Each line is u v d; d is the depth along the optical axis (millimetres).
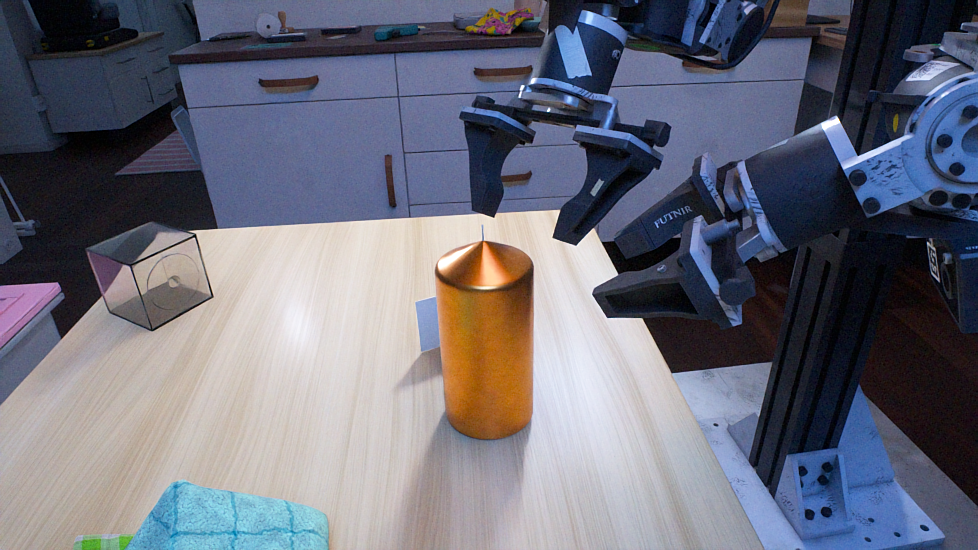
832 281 555
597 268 691
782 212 312
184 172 3323
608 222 1963
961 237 301
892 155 276
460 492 415
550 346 561
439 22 2049
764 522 659
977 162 266
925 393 1541
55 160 3628
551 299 635
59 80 3674
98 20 3719
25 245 2542
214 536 336
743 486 705
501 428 453
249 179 1819
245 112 1726
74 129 3819
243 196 1843
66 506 412
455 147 1815
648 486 414
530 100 434
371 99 1733
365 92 1722
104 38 3725
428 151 1827
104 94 3733
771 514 668
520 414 457
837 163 296
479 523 392
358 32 1885
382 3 2040
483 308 402
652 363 534
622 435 458
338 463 442
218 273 710
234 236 801
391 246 759
